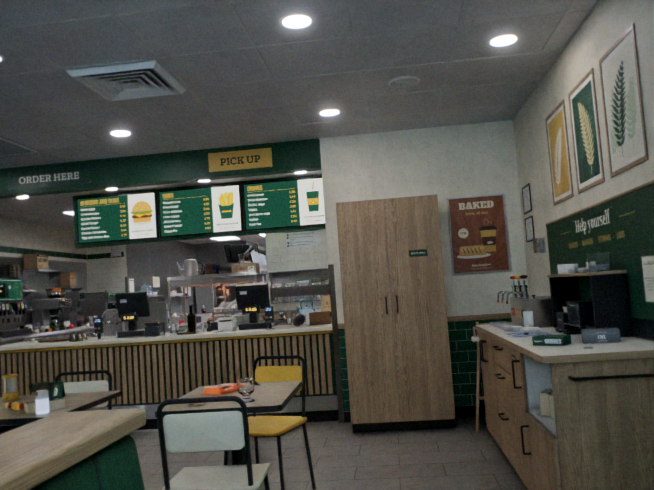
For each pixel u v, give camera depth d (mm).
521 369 3321
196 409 2876
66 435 1026
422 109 5377
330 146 6113
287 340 6067
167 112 4960
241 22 3415
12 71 3888
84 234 8275
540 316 4263
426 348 5371
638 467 2689
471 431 5222
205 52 3800
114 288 12505
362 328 5440
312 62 4094
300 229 8020
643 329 3136
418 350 5377
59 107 4649
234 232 8110
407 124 5846
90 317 11096
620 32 3195
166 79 4107
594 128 3686
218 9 3248
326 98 4884
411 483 3965
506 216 5884
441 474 4107
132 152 6191
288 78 4363
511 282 5849
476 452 4574
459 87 4836
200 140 5908
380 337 5419
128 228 8215
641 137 3031
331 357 6030
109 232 8239
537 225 5286
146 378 6213
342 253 5500
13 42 3470
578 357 2732
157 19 3313
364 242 5485
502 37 3872
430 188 5984
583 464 2714
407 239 5446
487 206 5912
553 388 2747
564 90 4231
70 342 6278
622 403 2712
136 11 3206
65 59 3760
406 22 3570
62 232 11741
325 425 5849
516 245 5865
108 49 3658
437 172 5986
